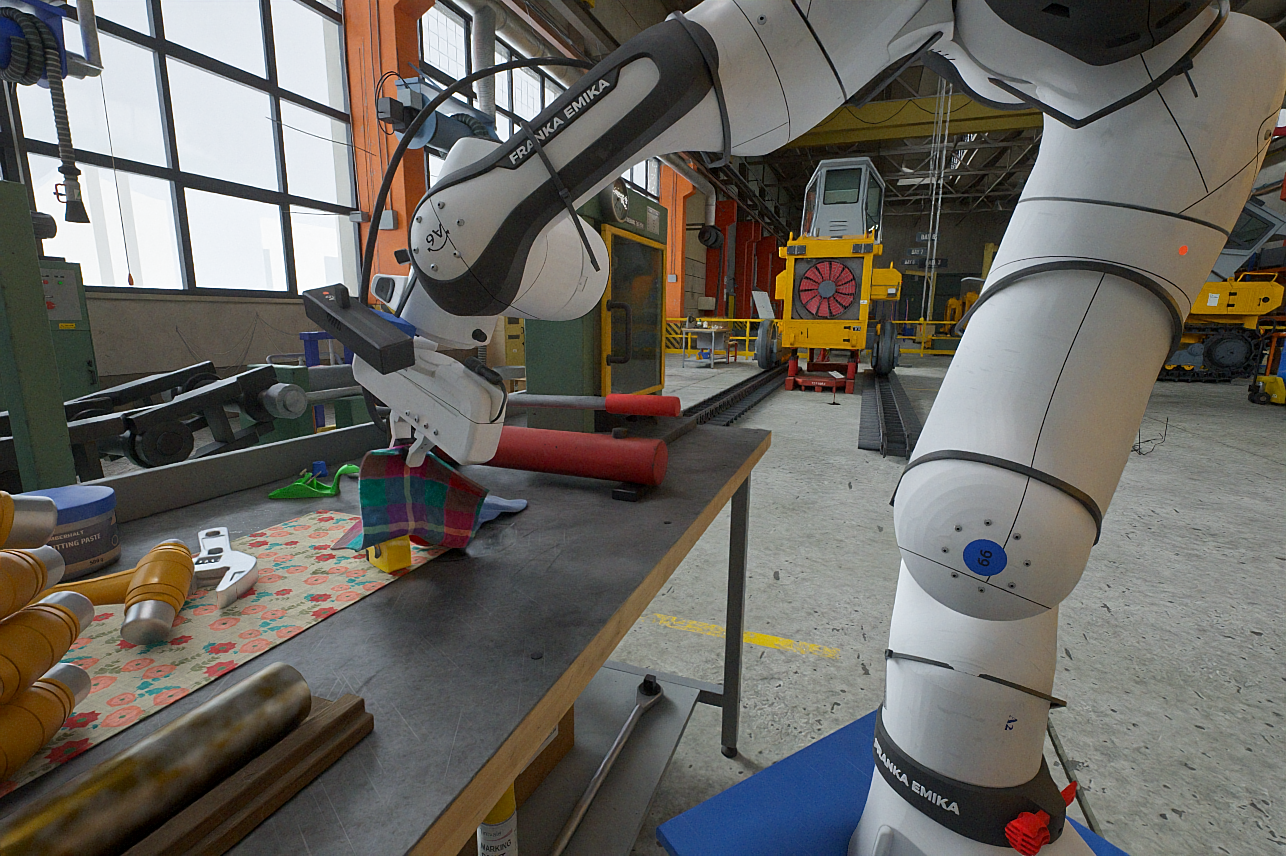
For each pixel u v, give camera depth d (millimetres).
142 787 289
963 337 407
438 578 619
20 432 742
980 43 358
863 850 480
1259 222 11482
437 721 402
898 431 5355
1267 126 312
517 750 404
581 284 495
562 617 543
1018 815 402
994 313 377
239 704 340
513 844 1001
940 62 439
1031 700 401
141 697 421
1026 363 352
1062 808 407
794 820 550
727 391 7901
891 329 9215
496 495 904
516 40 8546
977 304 396
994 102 431
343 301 500
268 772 330
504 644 497
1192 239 321
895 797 452
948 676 413
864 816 500
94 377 4731
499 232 397
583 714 1467
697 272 23121
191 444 1024
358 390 1305
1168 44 308
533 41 8817
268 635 503
